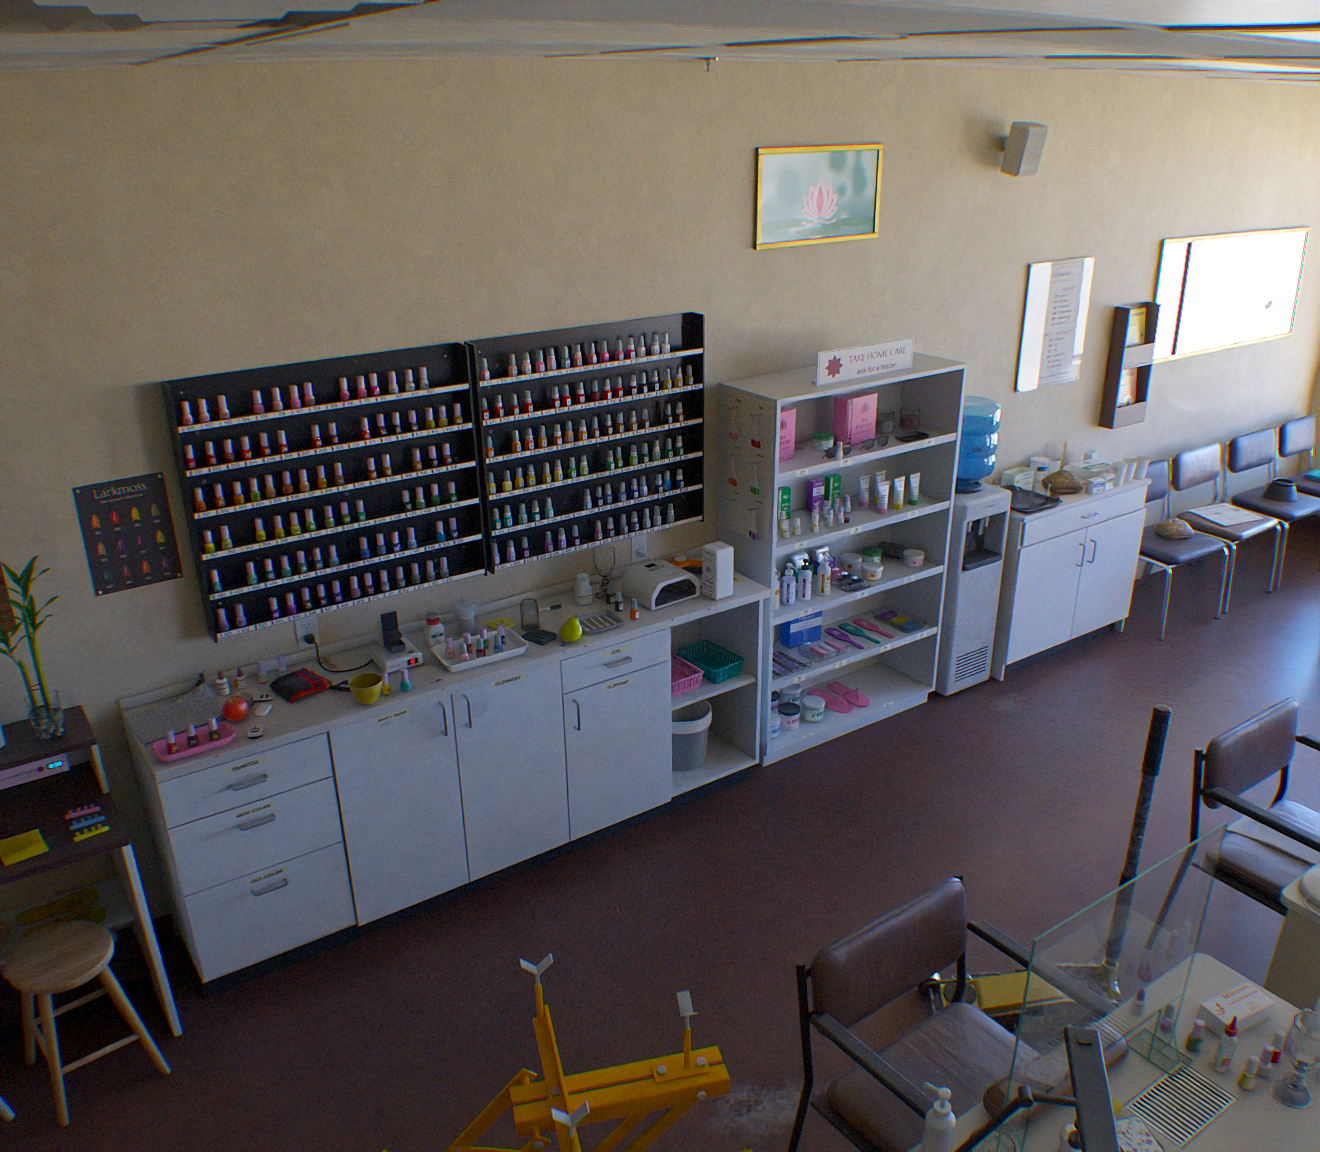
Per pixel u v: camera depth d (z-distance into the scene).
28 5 1.116
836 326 4.615
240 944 3.501
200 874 3.344
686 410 4.315
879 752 4.881
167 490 3.333
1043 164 4.992
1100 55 3.219
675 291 4.114
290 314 3.367
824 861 4.190
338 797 3.531
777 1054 3.348
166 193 3.061
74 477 3.171
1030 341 5.321
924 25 2.044
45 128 2.834
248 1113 3.143
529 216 3.696
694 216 4.055
